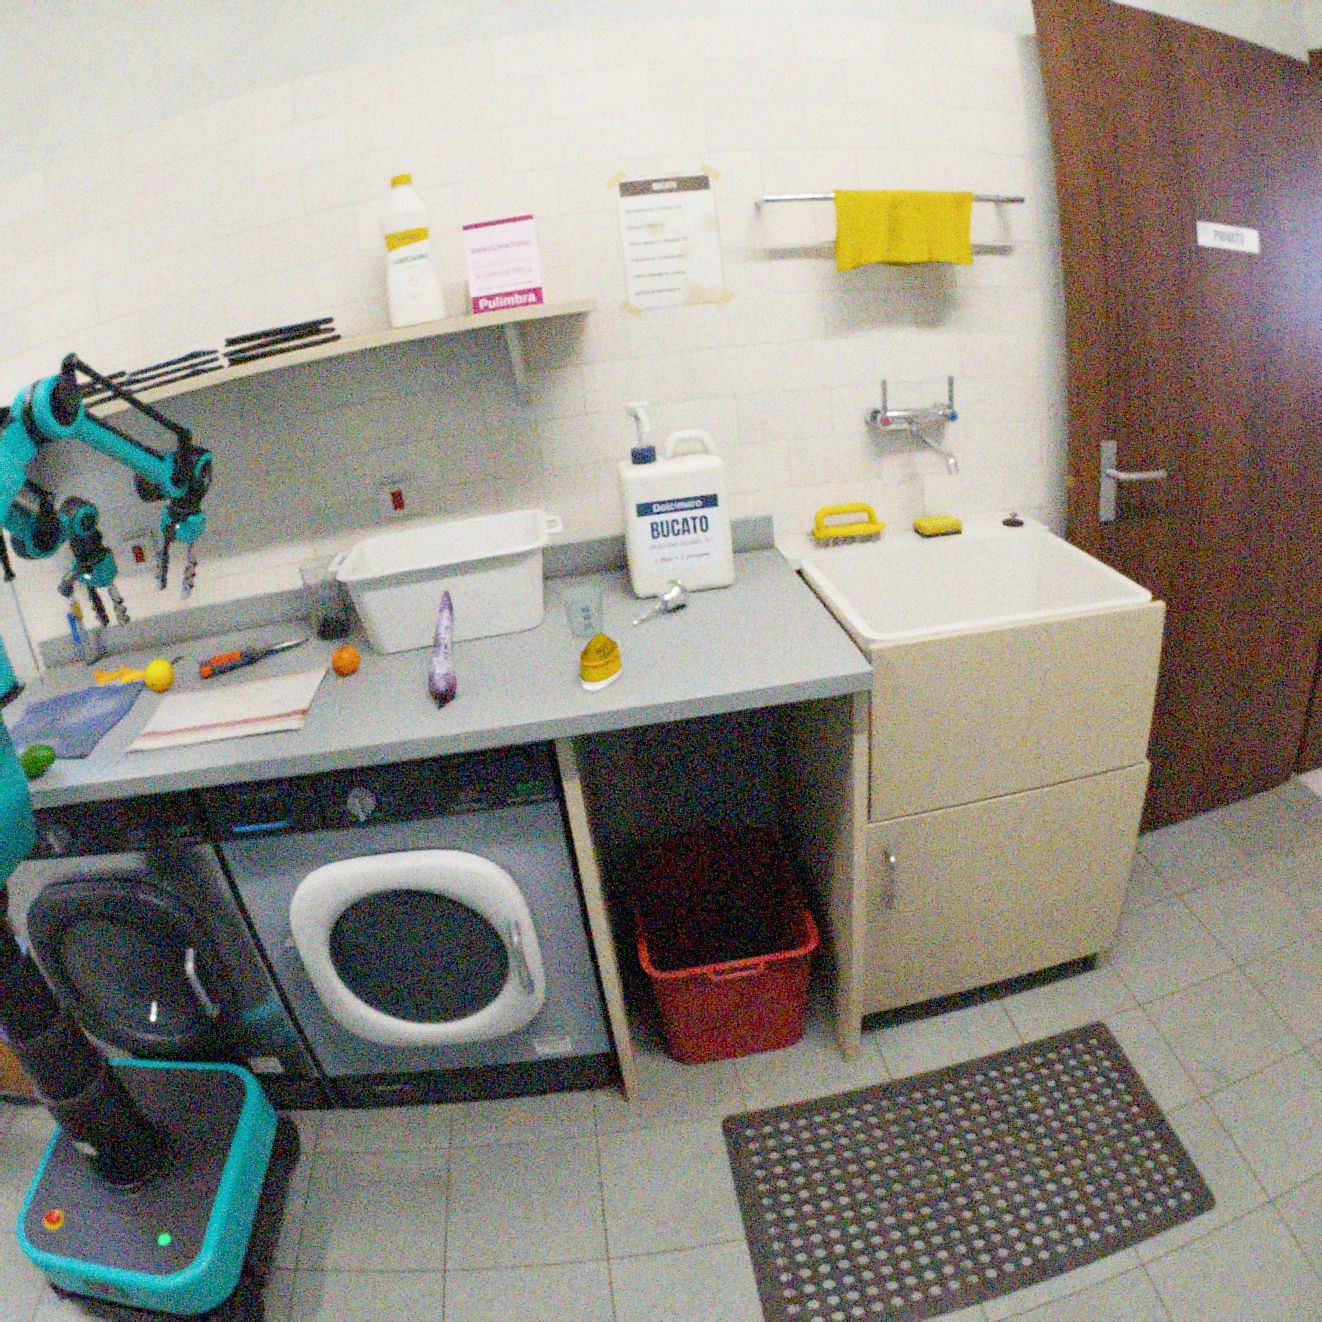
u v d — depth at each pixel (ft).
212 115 4.564
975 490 6.267
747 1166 4.898
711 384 5.771
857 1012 5.386
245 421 5.464
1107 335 5.390
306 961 4.753
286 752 4.156
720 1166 4.950
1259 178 5.043
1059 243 5.563
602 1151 5.146
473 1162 5.103
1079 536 5.955
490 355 5.526
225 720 4.535
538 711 4.282
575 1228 4.598
